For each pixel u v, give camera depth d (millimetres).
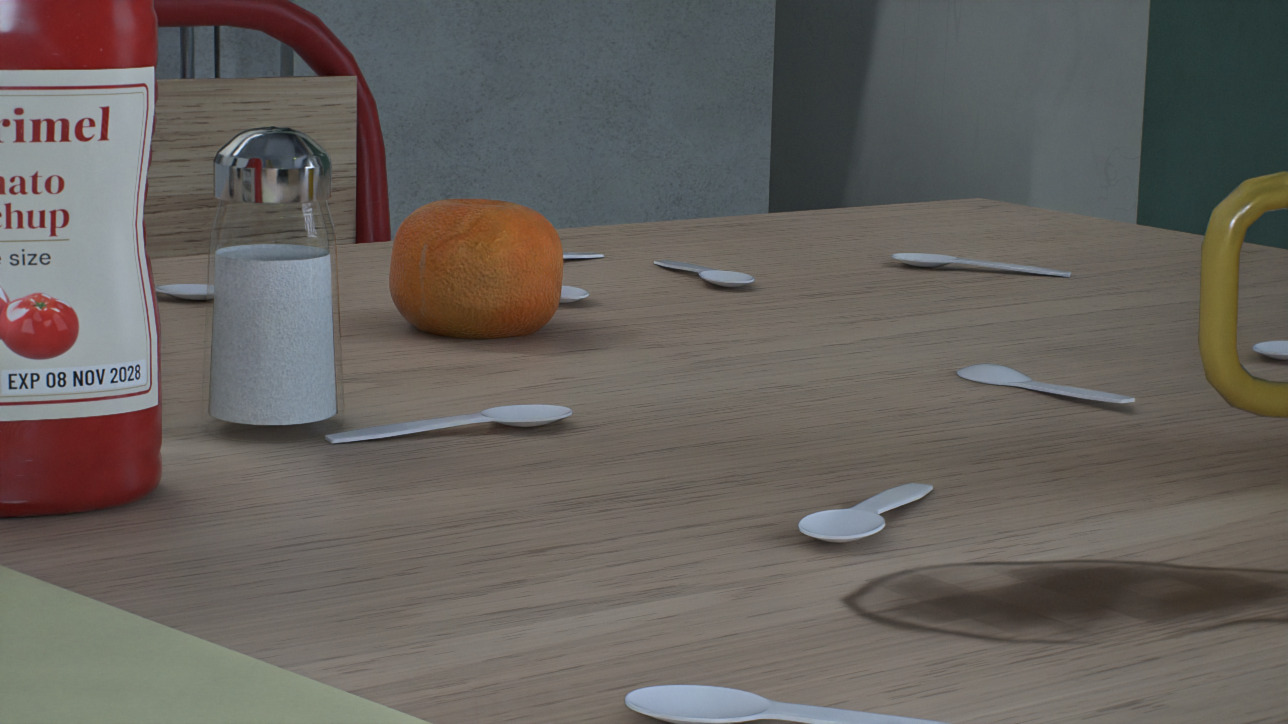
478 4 2364
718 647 549
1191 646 559
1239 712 515
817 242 1156
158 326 654
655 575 604
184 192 1337
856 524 647
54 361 632
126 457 647
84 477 641
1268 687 532
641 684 523
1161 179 2579
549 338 904
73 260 631
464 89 2370
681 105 2521
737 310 972
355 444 732
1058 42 2746
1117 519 668
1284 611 588
